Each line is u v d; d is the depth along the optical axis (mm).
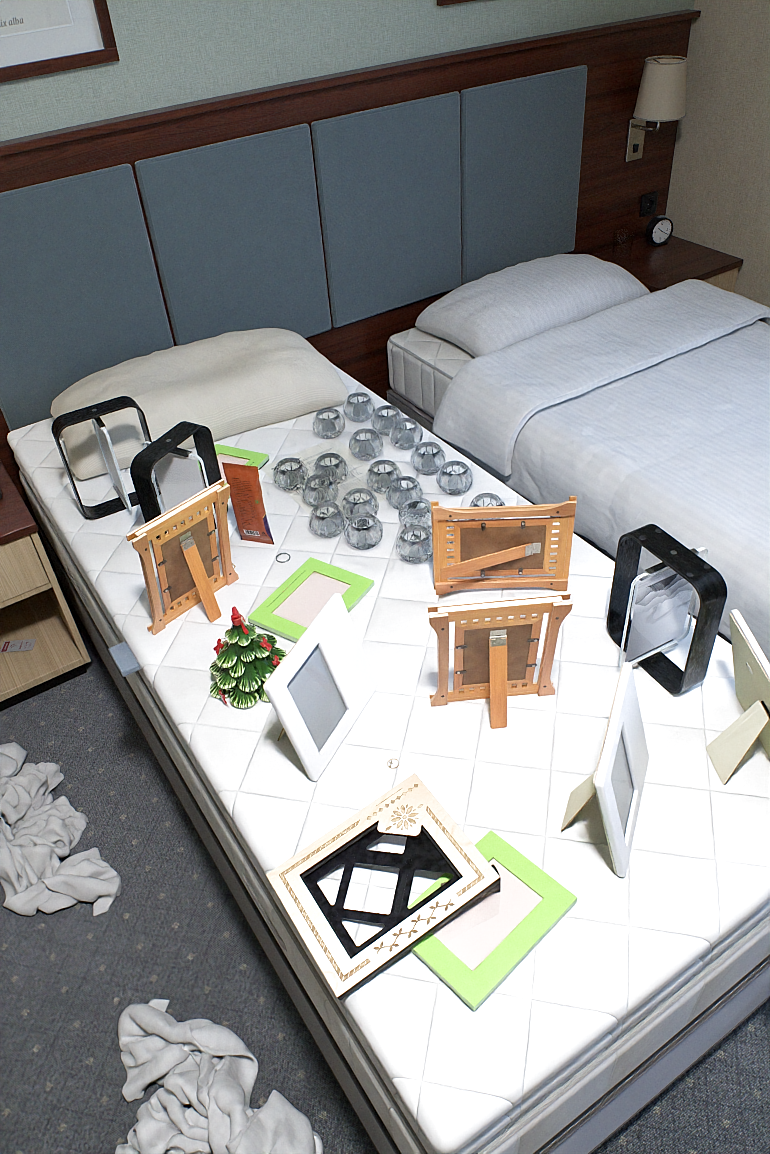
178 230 2228
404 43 2340
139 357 2181
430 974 1064
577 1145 1262
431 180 2565
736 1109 1483
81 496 1946
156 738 1781
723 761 1252
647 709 1365
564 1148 1215
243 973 1735
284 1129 1410
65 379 2274
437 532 1514
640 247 3152
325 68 2259
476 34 2442
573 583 1607
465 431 2322
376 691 1433
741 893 1117
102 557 1766
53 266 2104
